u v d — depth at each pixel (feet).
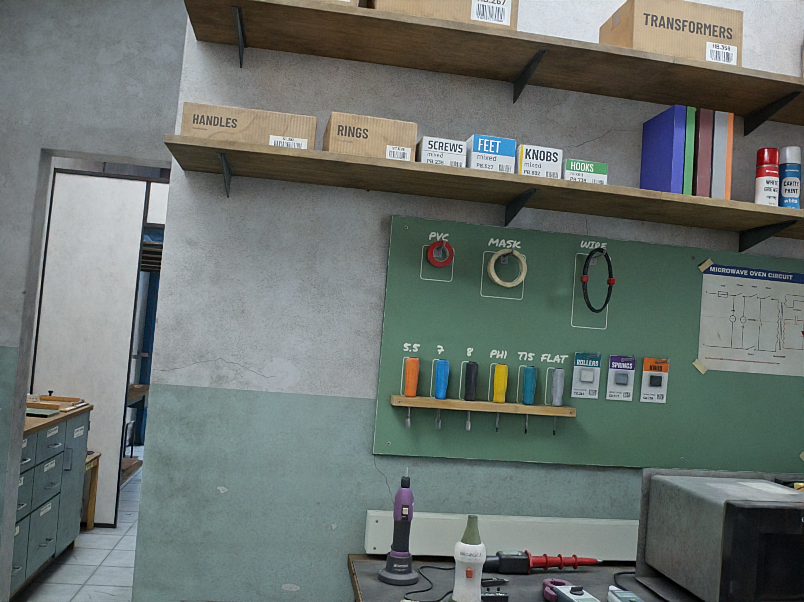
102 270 16.300
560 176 5.629
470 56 5.926
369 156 5.288
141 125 9.804
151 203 16.531
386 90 6.265
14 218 9.496
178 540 5.836
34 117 9.589
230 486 5.919
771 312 6.688
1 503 9.316
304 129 5.382
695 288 6.579
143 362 27.599
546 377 6.322
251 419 5.969
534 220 6.422
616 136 6.579
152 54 9.867
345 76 6.214
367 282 6.167
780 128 6.850
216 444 5.917
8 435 9.368
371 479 6.101
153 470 5.830
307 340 6.068
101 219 16.343
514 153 5.584
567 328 6.371
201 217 5.976
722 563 4.637
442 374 6.013
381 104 6.253
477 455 6.197
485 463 6.259
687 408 6.517
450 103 6.349
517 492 6.292
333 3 5.353
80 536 15.247
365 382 6.128
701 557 4.983
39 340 16.022
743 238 6.653
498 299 6.285
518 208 5.995
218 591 5.867
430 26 5.414
